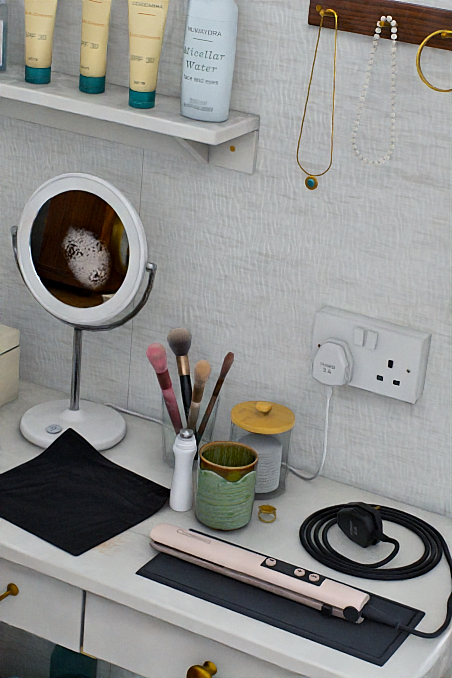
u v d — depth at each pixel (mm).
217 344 1976
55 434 1949
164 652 1679
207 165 1900
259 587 1662
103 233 1875
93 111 1823
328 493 1901
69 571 1682
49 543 1728
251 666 1623
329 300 1872
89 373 2098
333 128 1763
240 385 1978
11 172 2058
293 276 1887
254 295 1924
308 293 1884
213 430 2022
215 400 1921
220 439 2020
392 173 1778
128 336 2044
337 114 1790
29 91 1861
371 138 1777
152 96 1818
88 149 1983
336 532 1809
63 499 1825
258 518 1825
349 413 1908
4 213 2086
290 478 1930
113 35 1910
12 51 1996
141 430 2023
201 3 1739
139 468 1920
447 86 1711
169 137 1902
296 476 1937
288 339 1919
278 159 1847
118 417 2015
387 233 1805
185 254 1958
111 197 1860
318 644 1583
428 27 1687
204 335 1982
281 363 1936
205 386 2006
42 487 1847
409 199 1777
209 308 1965
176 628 1659
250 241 1903
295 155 1834
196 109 1783
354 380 1850
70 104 1836
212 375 1995
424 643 1602
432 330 1814
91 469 1903
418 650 1588
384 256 1816
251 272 1916
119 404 2088
